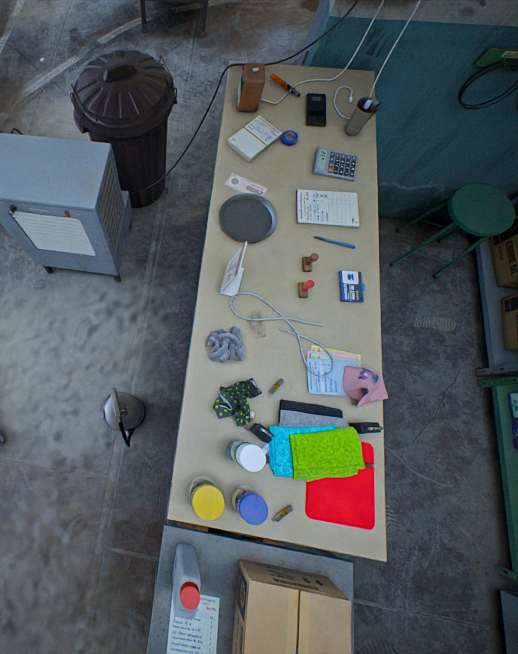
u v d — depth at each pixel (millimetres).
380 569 1565
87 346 1940
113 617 1560
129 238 2130
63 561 1635
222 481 886
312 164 1158
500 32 1116
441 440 1711
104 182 1391
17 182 1341
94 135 1678
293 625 807
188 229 2129
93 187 1317
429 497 1640
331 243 1069
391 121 1476
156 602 942
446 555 1569
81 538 1660
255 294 1032
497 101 1278
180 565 834
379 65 1270
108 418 1428
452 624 1494
